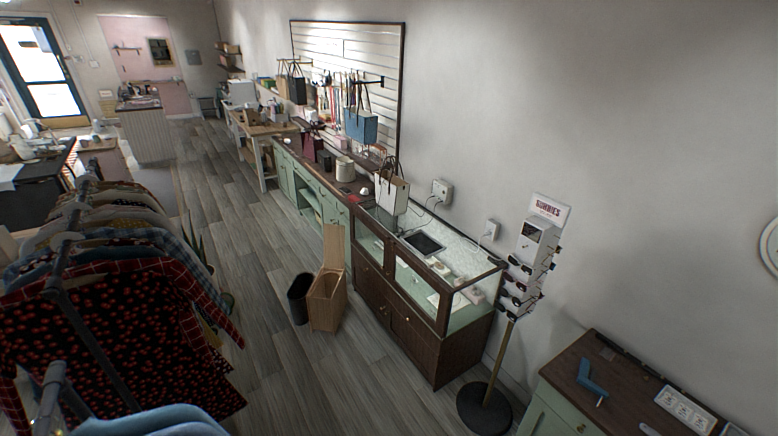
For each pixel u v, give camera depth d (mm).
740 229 1096
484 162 1959
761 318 1110
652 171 1262
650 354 1444
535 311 1928
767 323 1100
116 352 1211
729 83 1030
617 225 1420
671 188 1225
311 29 3464
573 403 1321
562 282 1723
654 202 1283
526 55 1566
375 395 2238
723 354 1224
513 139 1748
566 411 1381
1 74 6297
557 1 1389
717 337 1226
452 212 2329
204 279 1611
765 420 1171
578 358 1485
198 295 1361
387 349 2558
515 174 1795
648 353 1450
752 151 1027
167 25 7268
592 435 1301
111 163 3939
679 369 1362
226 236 3822
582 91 1398
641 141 1266
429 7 2006
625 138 1309
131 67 7249
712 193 1132
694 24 1062
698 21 1052
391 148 2752
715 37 1030
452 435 2034
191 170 5447
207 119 8233
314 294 2633
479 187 2046
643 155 1273
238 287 3100
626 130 1299
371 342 2610
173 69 7669
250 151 5579
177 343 1339
